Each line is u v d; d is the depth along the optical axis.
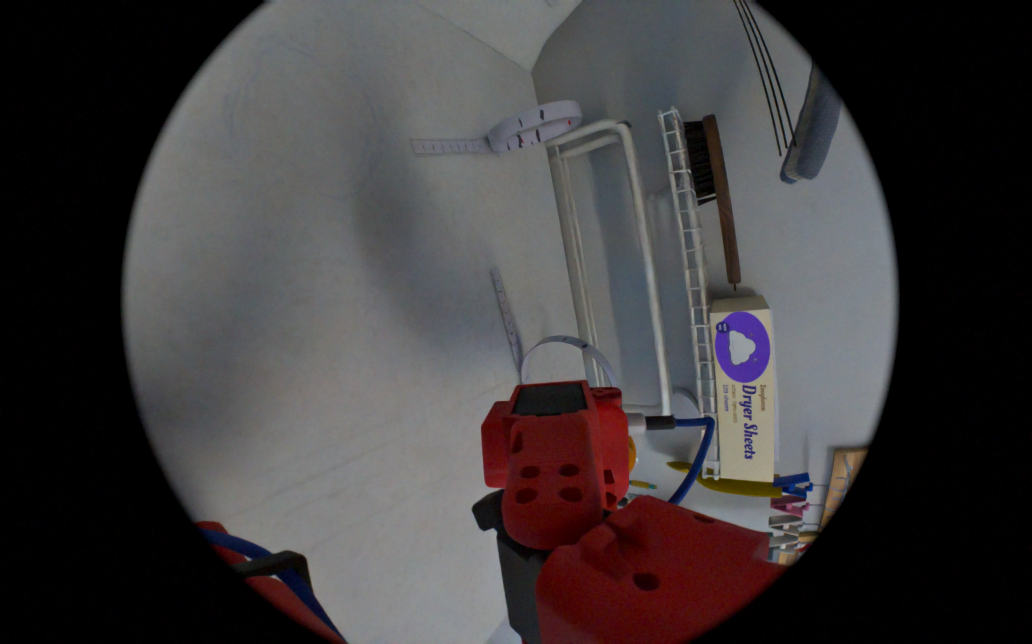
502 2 0.290
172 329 0.113
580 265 0.615
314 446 0.155
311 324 0.161
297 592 0.059
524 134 0.321
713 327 0.420
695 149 0.417
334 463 0.162
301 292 0.158
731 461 0.434
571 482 0.077
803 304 0.436
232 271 0.134
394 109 0.214
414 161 0.225
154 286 0.108
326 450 0.159
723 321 0.412
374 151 0.199
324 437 0.160
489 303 0.277
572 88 0.557
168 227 0.114
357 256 0.185
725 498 0.542
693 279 0.515
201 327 0.122
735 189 0.458
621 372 0.611
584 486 0.075
